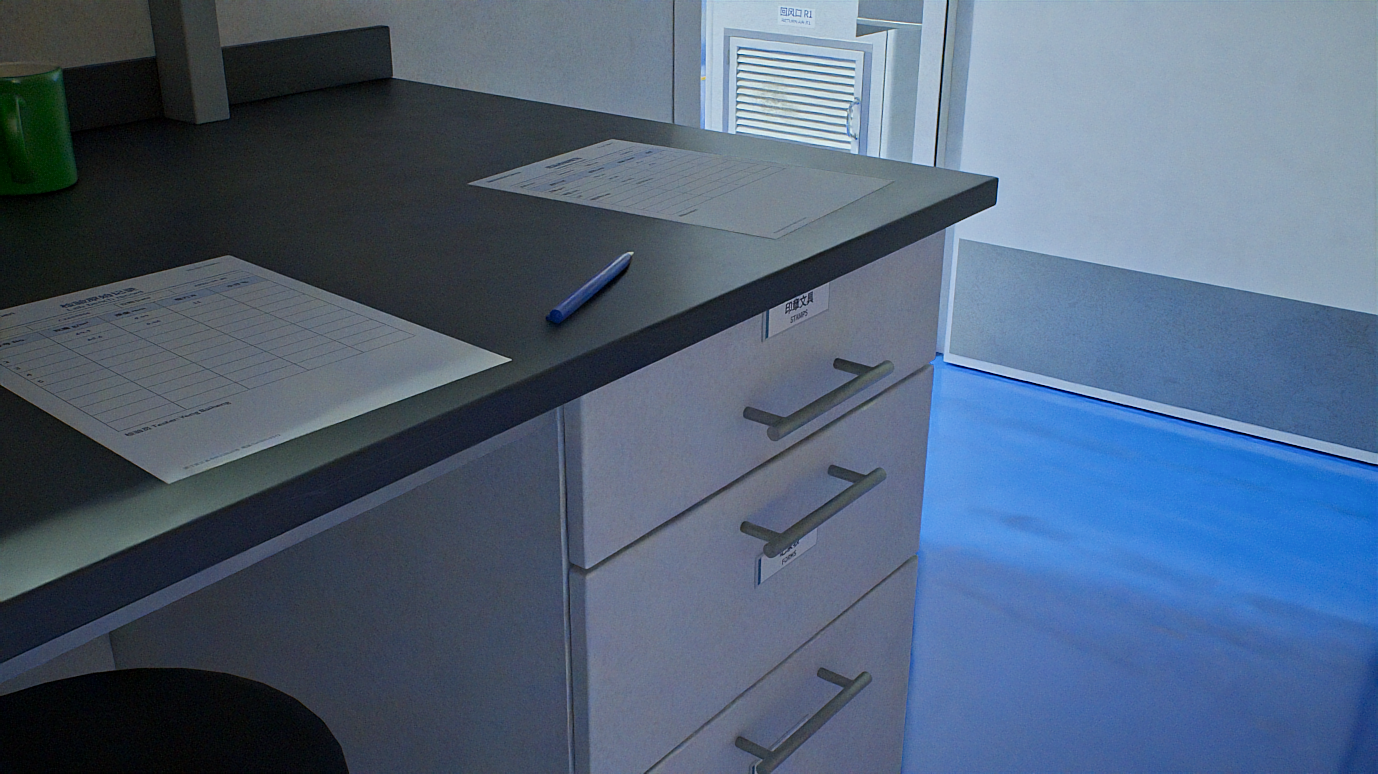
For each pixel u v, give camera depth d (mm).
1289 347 2604
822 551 1172
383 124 1357
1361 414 2565
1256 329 2630
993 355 2984
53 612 542
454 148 1259
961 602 2127
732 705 1113
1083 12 2634
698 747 1082
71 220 1026
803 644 1196
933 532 2337
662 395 922
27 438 664
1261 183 2540
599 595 921
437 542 993
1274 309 2598
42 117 1075
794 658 1180
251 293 868
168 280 892
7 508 596
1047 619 2083
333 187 1122
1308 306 2560
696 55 2088
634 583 951
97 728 855
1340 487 2505
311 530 726
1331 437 2612
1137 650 2006
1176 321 2718
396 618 1058
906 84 3596
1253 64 2483
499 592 965
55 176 1097
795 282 939
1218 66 2519
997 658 1985
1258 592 2160
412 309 842
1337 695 1905
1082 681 1933
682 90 2082
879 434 1206
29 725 857
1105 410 2829
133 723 860
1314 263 2530
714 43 3846
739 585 1071
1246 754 1782
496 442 828
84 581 550
